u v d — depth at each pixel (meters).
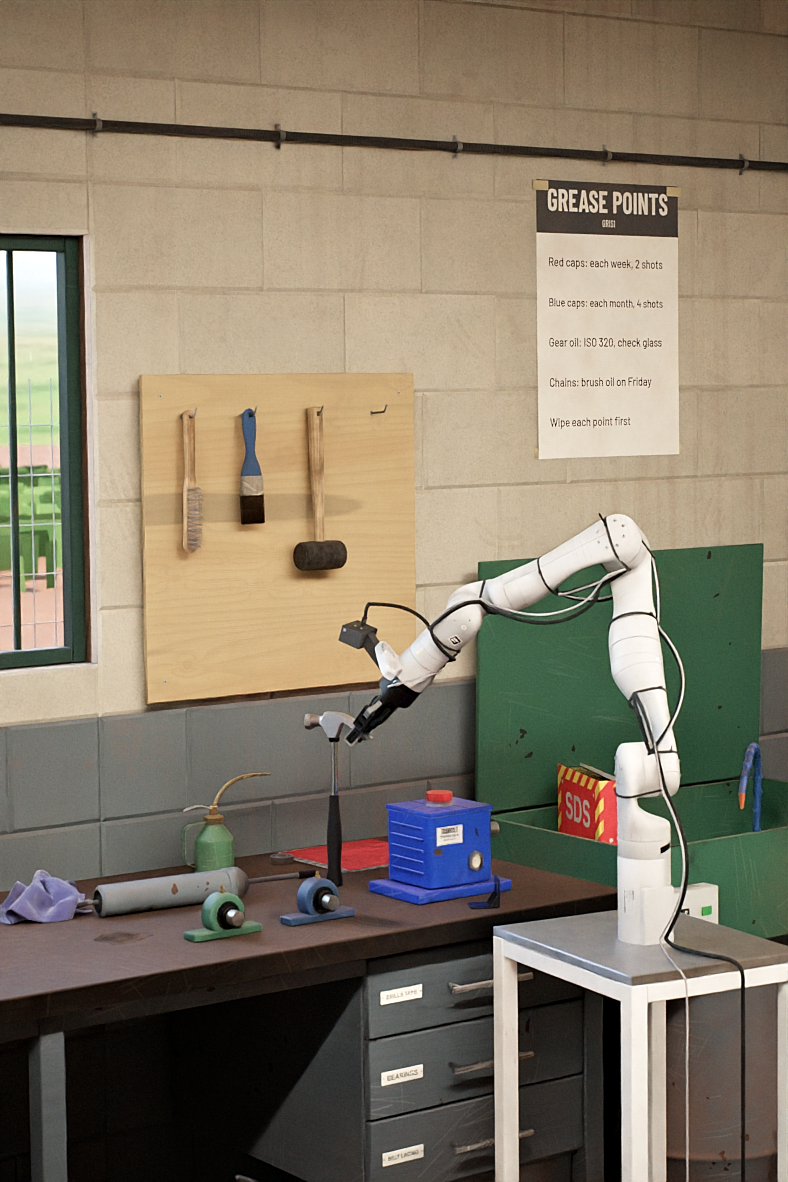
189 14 4.801
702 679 5.634
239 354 4.910
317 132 4.994
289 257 4.969
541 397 5.374
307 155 4.982
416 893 4.477
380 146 5.088
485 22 5.234
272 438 4.930
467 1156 4.440
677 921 4.383
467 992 4.421
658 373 5.576
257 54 4.898
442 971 4.384
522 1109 4.512
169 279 4.804
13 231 4.603
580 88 5.401
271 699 5.004
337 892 4.361
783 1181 4.171
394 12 5.092
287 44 4.939
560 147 5.375
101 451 4.734
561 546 4.423
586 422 5.455
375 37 5.066
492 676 5.264
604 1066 5.592
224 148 4.865
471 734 5.312
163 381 4.773
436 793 4.566
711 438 5.689
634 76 5.492
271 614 4.950
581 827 5.197
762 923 5.065
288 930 4.276
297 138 4.934
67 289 4.727
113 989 3.933
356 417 5.050
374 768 5.163
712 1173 5.172
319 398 4.993
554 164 5.367
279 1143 4.548
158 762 4.846
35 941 4.214
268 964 4.108
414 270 5.156
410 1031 4.366
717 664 5.659
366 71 5.057
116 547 4.765
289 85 4.953
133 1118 4.855
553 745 5.383
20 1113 4.704
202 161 4.836
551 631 5.352
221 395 4.853
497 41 5.256
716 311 5.678
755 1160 5.185
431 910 4.426
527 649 5.316
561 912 4.487
